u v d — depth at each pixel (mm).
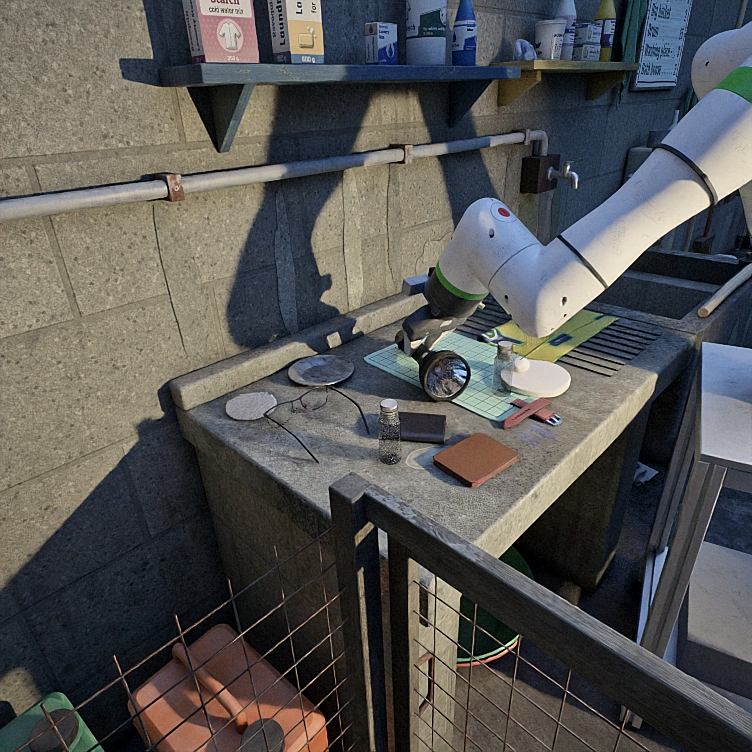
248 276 1029
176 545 1103
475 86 1218
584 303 763
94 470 927
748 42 702
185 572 1142
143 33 777
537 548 1546
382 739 604
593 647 313
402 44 1126
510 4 1332
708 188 677
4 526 848
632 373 1033
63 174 759
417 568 474
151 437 986
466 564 371
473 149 1349
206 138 890
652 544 1398
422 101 1218
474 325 1263
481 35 1291
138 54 781
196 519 1119
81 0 713
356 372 1080
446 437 864
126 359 907
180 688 884
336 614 854
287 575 945
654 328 1220
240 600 1203
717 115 655
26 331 786
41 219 757
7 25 668
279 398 997
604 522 1347
